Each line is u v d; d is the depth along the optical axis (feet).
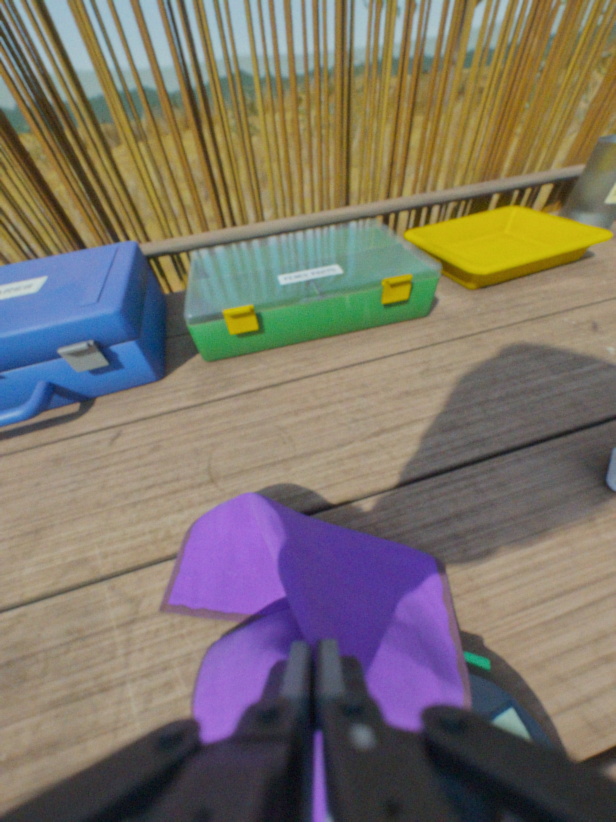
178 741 0.171
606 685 0.428
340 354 1.007
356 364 0.979
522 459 0.681
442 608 0.469
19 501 0.731
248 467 0.736
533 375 0.856
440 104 1.322
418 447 0.728
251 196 1.398
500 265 1.092
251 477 0.715
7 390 0.855
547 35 1.243
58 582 0.594
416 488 0.657
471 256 1.404
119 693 0.472
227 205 1.379
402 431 0.766
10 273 1.052
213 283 1.028
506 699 0.387
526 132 1.506
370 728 0.170
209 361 1.037
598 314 1.023
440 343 1.016
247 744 0.164
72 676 0.491
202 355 1.016
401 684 0.348
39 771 0.423
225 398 0.929
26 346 0.785
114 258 1.056
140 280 1.053
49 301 0.855
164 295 1.454
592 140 1.614
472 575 0.535
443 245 1.491
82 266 1.031
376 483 0.674
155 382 0.999
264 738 0.168
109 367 0.901
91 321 0.789
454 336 1.017
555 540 0.561
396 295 0.979
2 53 0.921
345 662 0.288
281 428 0.811
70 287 0.912
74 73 0.995
